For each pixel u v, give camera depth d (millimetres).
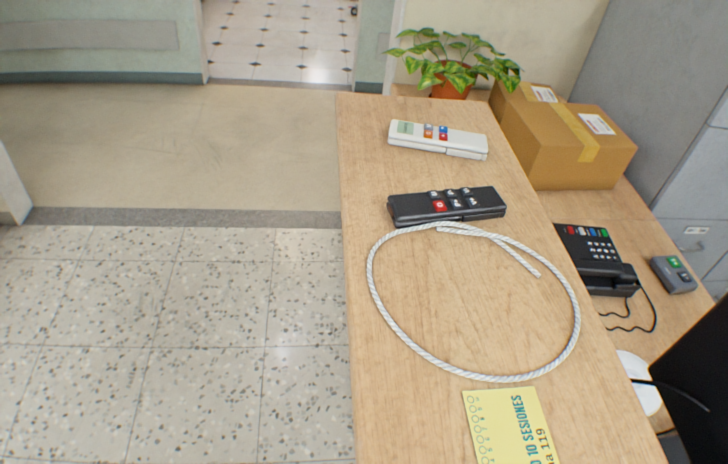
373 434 369
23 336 1423
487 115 794
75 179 2021
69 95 2539
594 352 456
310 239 1940
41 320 1480
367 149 669
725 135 1032
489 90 1570
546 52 1493
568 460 370
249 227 1945
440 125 748
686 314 919
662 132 1165
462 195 582
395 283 489
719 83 969
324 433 1357
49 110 2404
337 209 2102
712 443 473
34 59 2502
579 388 423
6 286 1551
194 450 1263
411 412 387
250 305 1658
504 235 569
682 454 589
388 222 559
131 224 1867
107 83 2681
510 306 487
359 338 434
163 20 2471
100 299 1582
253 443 1305
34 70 2551
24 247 1694
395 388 401
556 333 468
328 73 3106
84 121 2363
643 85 1234
